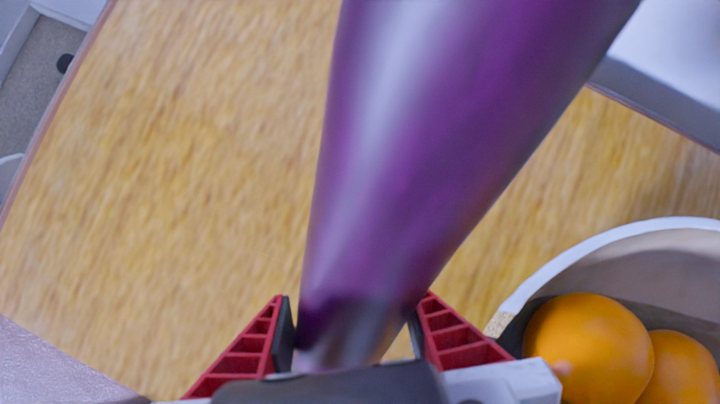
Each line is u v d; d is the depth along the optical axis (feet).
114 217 0.944
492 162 0.244
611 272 0.833
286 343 0.454
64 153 0.956
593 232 0.968
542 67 0.193
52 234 0.935
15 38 3.253
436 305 0.459
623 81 1.169
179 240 0.942
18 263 0.926
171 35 0.992
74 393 0.901
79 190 0.948
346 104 0.240
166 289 0.930
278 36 0.998
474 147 0.231
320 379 0.197
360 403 0.172
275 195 0.959
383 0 0.189
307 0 1.010
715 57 0.902
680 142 0.998
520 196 0.973
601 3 0.168
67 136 0.960
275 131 0.974
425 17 0.182
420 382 0.182
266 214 0.954
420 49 0.193
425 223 0.278
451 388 0.259
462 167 0.243
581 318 0.680
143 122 0.968
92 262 0.932
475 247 0.958
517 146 0.241
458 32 0.182
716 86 0.991
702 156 0.996
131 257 0.936
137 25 0.993
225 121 0.973
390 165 0.246
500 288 0.950
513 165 0.258
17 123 3.297
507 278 0.952
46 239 0.934
